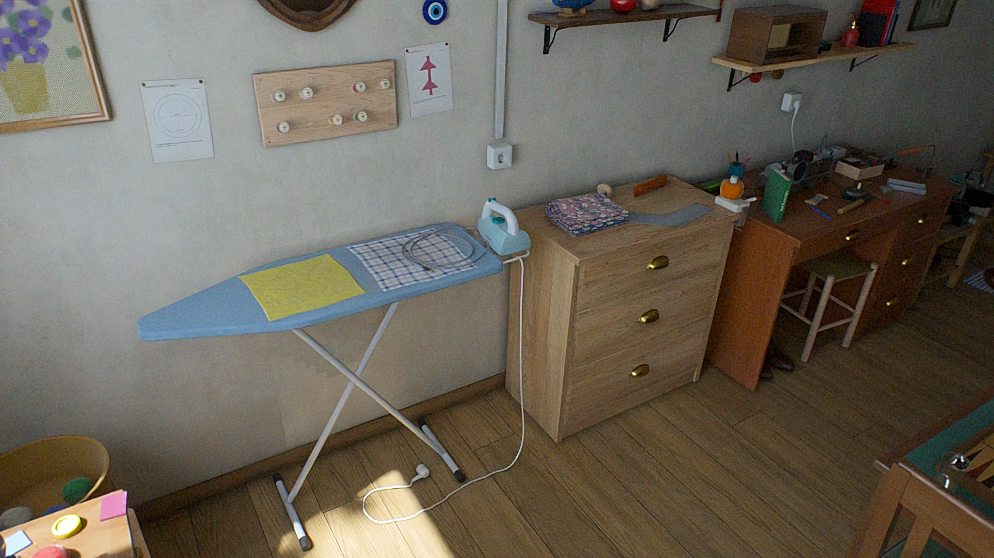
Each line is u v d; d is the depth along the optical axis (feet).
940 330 10.914
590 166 8.372
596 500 7.654
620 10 7.051
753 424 8.835
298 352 7.305
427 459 8.120
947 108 12.573
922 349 10.435
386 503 7.525
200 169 5.894
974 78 12.606
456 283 6.395
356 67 6.177
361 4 5.992
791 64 8.522
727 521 7.455
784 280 8.481
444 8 6.388
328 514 7.370
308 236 6.742
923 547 4.338
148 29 5.215
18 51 4.832
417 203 7.256
